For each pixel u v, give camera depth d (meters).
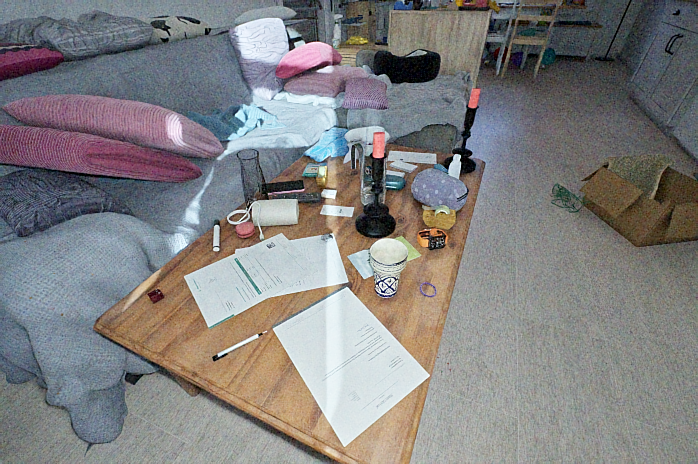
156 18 1.955
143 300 0.793
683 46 2.584
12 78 1.214
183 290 0.817
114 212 0.931
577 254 1.542
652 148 2.447
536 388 1.048
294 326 0.726
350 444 0.542
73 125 1.005
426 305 0.767
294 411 0.584
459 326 1.237
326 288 0.814
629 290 1.363
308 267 0.872
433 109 1.867
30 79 1.160
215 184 1.269
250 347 0.687
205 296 0.798
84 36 1.465
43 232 0.837
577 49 4.837
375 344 0.687
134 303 0.787
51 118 0.990
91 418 0.864
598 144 2.520
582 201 1.867
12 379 1.051
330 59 2.253
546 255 1.540
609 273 1.442
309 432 0.558
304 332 0.713
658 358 1.123
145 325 0.736
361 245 0.942
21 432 0.971
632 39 4.641
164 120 1.024
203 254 0.923
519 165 2.267
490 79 4.128
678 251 1.547
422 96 2.144
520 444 0.924
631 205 1.580
